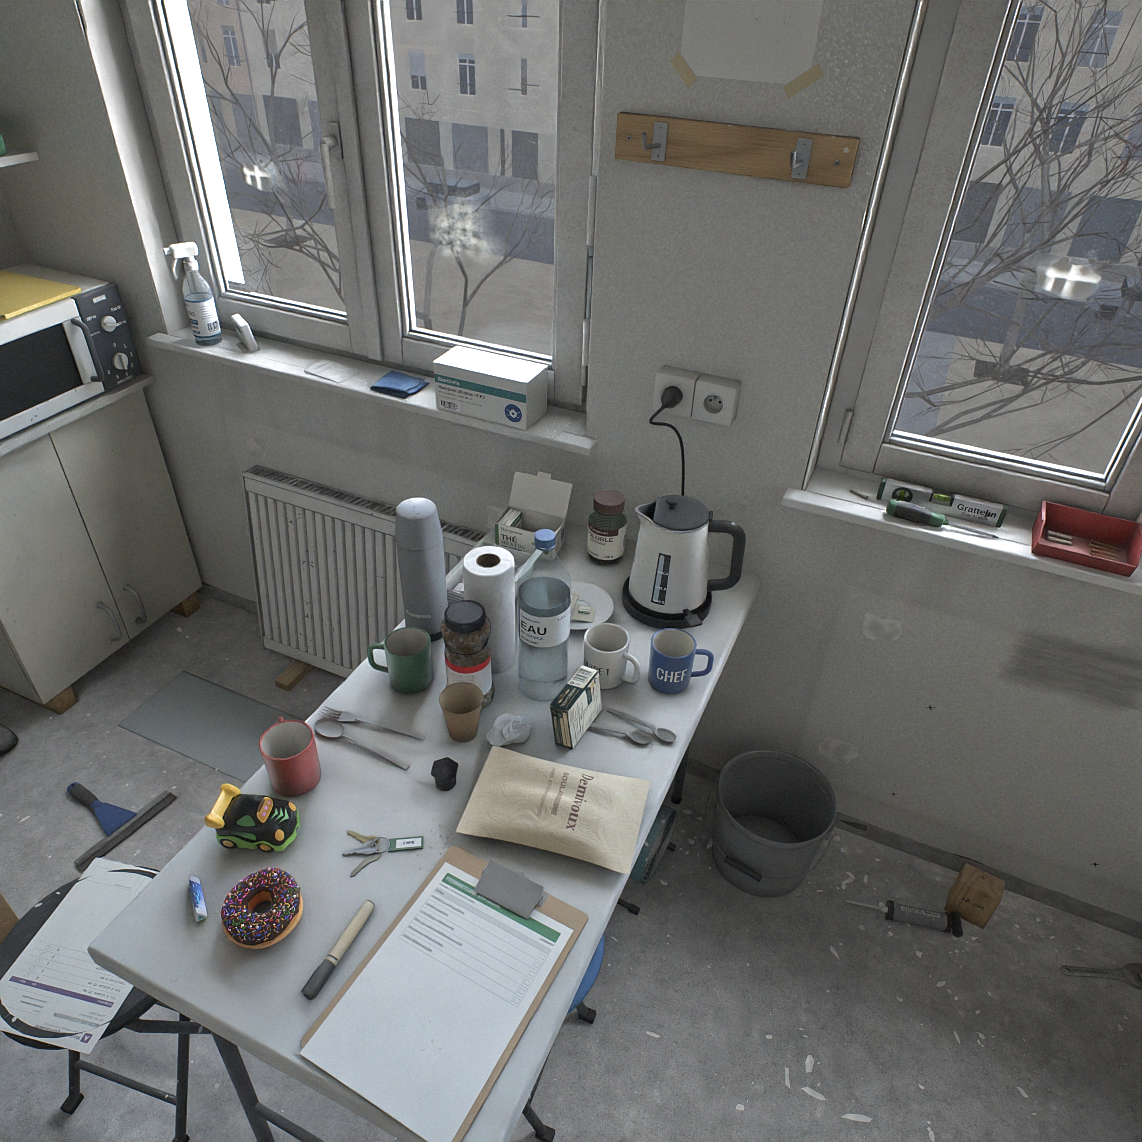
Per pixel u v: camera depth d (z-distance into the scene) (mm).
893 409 1591
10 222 2188
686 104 1367
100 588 2368
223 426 2296
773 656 1928
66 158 1998
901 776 1965
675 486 1784
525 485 1820
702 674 1486
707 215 1449
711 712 2112
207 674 2518
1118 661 1583
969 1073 1689
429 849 1216
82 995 1318
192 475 2476
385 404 1943
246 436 2277
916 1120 1618
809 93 1286
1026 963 1877
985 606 1635
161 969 1065
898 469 1642
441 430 1973
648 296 1575
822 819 1981
